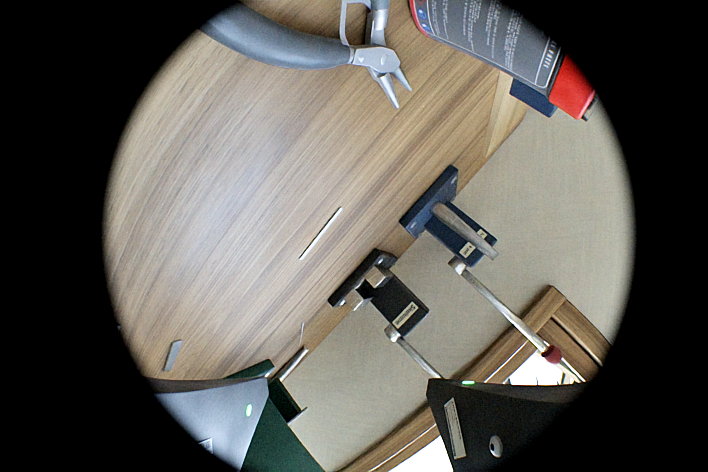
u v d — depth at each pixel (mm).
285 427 282
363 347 532
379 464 459
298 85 96
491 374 425
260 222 138
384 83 120
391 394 495
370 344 528
